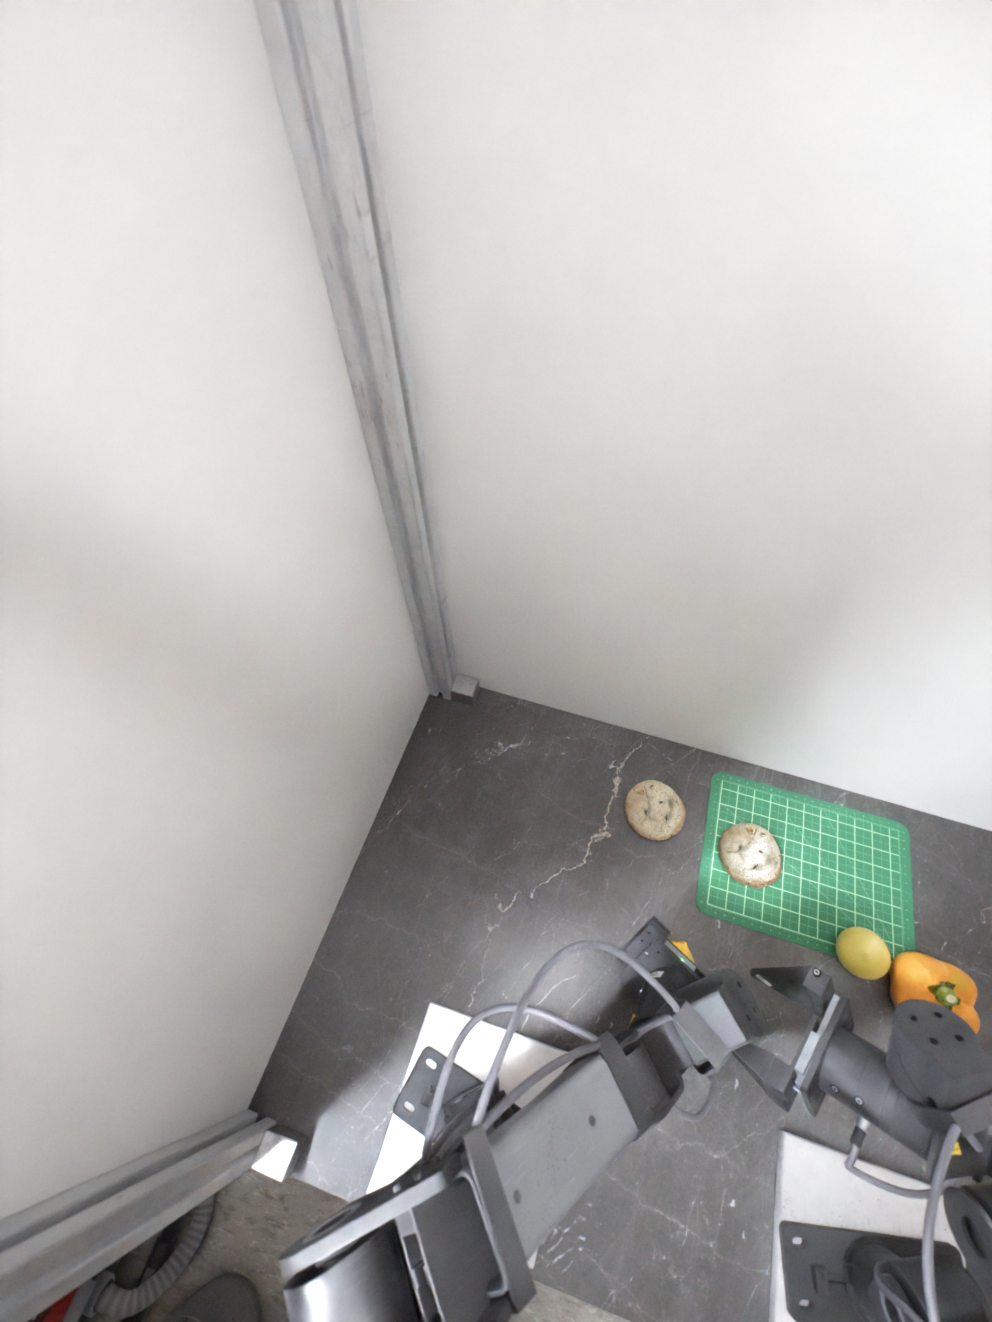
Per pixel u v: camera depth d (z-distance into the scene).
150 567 0.329
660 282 0.384
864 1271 0.579
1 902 0.294
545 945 0.783
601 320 0.416
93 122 0.239
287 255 0.370
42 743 0.292
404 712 0.872
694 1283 0.615
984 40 0.262
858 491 0.469
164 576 0.341
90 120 0.238
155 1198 0.447
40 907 0.318
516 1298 0.321
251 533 0.409
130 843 0.373
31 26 0.210
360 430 0.519
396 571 0.691
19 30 0.207
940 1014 0.505
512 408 0.501
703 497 0.520
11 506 0.248
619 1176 0.660
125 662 0.330
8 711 0.270
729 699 0.787
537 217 0.374
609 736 0.946
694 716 0.854
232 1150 0.571
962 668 0.603
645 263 0.378
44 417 0.251
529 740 0.940
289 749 0.549
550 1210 0.371
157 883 0.411
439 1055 0.693
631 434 0.488
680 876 0.833
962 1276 0.513
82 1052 0.382
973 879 0.838
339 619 0.578
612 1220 0.640
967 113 0.282
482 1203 0.339
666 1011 0.527
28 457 0.249
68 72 0.225
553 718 0.961
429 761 0.918
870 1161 0.670
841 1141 0.679
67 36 0.222
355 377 0.474
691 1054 0.515
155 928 0.422
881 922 0.803
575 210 0.365
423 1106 0.668
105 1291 1.125
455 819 0.870
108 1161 0.442
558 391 0.474
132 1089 0.448
